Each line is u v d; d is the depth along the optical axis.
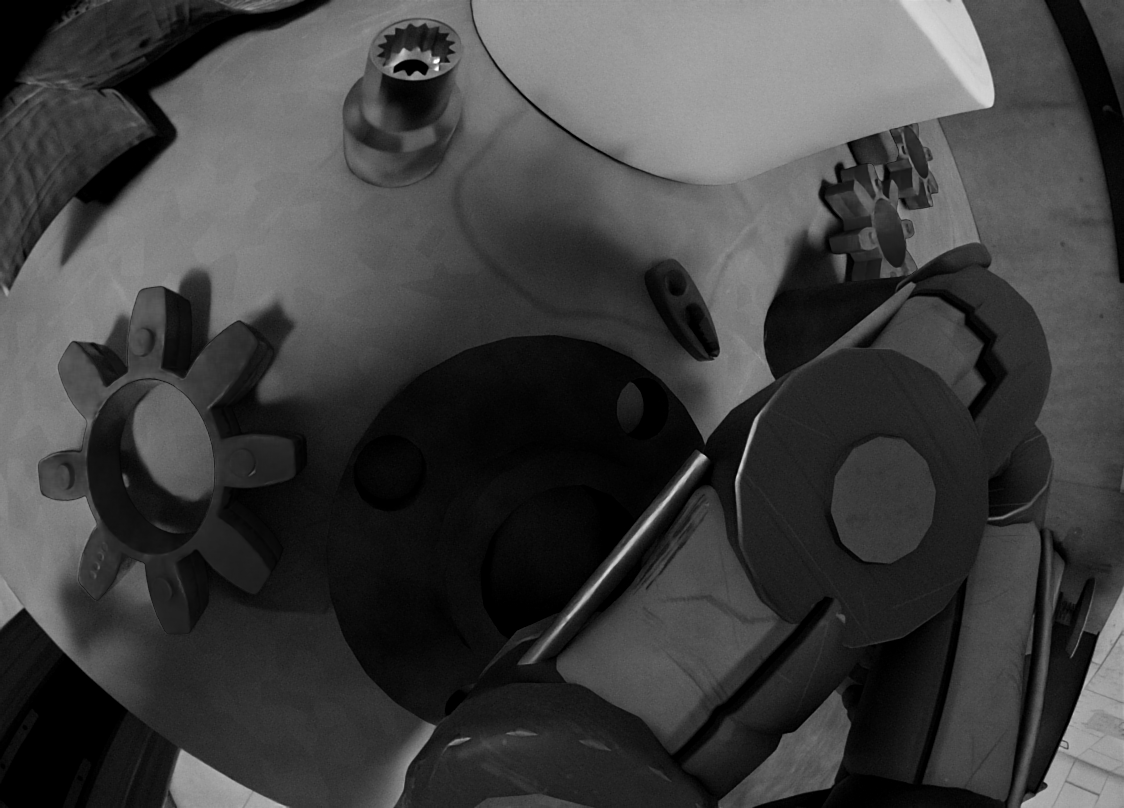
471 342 0.114
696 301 0.141
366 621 0.098
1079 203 0.221
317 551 0.100
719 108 0.088
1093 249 0.241
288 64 0.059
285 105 0.065
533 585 0.139
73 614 0.050
